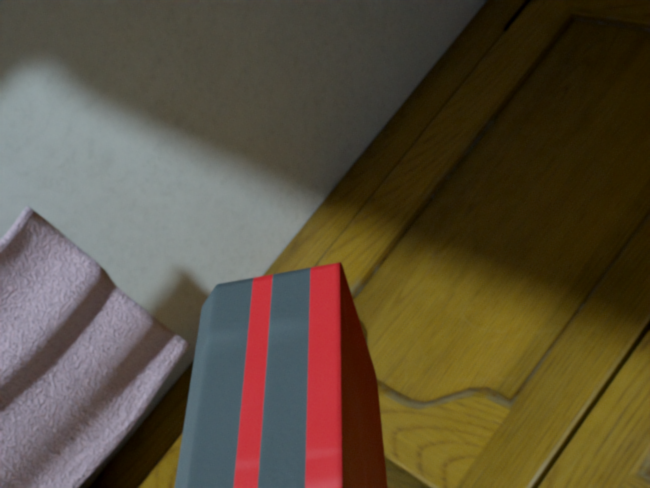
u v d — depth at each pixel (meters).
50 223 0.908
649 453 0.794
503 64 1.144
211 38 1.051
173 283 1.104
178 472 0.093
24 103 0.952
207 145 1.083
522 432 0.857
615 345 0.862
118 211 1.041
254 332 0.103
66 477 0.987
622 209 0.954
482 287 0.981
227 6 1.052
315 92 1.149
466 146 1.102
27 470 0.958
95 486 1.104
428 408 0.919
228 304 0.107
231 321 0.105
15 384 0.922
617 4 1.109
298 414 0.093
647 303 0.871
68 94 0.975
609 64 1.074
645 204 0.944
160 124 1.042
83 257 0.928
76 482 0.990
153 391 1.018
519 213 1.013
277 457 0.090
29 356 0.915
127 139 1.025
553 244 0.969
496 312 0.955
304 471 0.088
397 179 1.119
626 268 0.902
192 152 1.074
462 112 1.131
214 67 1.062
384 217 1.094
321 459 0.088
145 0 0.996
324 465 0.088
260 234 1.157
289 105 1.132
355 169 1.200
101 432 1.001
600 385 0.848
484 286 0.981
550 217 0.991
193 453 0.092
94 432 0.998
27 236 0.897
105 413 1.000
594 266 0.931
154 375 1.019
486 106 1.117
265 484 0.088
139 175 1.044
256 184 1.134
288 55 1.113
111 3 0.976
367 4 1.159
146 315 0.977
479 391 0.908
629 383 0.835
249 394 0.096
